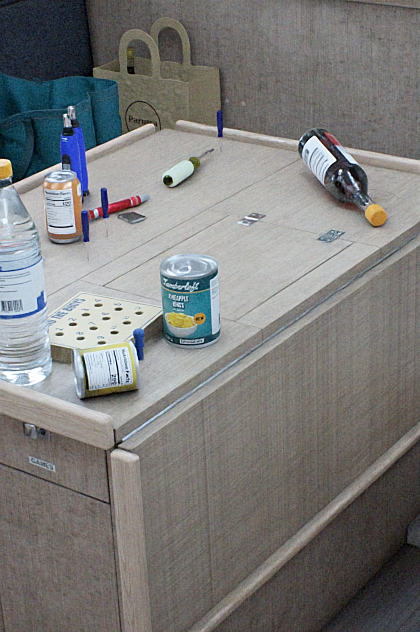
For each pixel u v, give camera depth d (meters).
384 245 2.390
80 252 2.415
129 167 2.801
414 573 2.756
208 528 2.071
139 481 1.863
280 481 2.221
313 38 3.304
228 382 2.028
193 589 2.074
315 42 3.305
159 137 2.965
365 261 2.345
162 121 3.458
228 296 2.228
